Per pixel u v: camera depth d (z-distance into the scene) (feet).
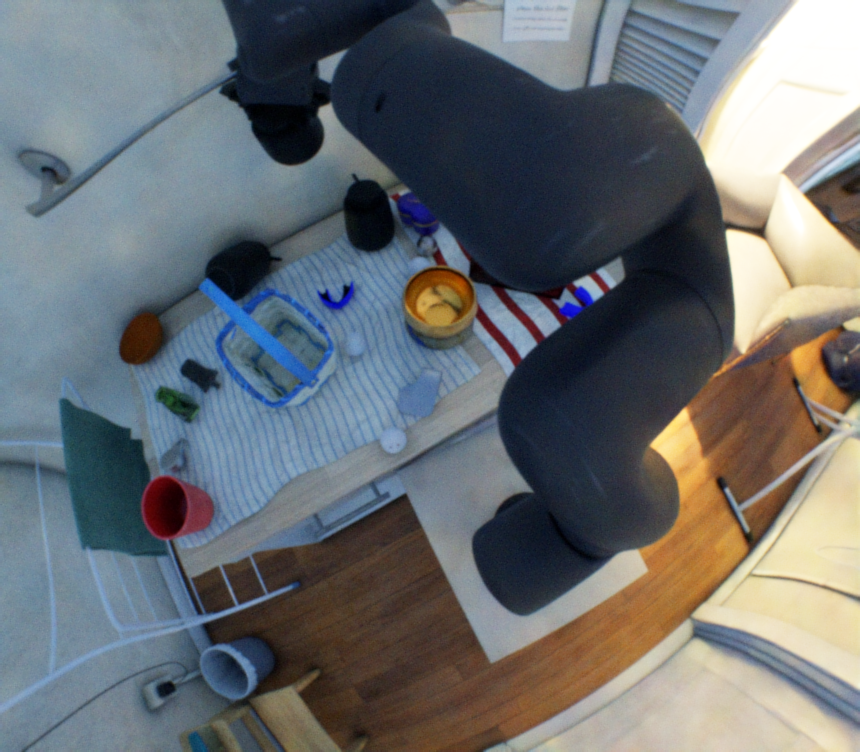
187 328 2.501
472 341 2.349
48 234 1.378
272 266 2.630
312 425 2.223
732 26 1.554
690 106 2.057
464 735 3.674
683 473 4.616
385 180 2.745
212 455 2.191
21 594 2.073
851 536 2.785
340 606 4.335
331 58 1.660
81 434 2.024
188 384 2.357
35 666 1.990
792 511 3.931
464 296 2.286
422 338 2.247
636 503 0.561
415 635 4.185
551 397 0.579
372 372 2.313
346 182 2.577
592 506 0.558
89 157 1.238
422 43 0.453
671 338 0.594
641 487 0.575
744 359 3.675
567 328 0.668
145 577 3.791
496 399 2.221
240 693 3.302
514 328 2.361
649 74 2.170
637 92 0.441
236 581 4.461
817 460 4.295
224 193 2.108
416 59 0.448
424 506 2.361
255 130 1.515
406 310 2.090
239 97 1.224
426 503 2.367
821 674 2.067
